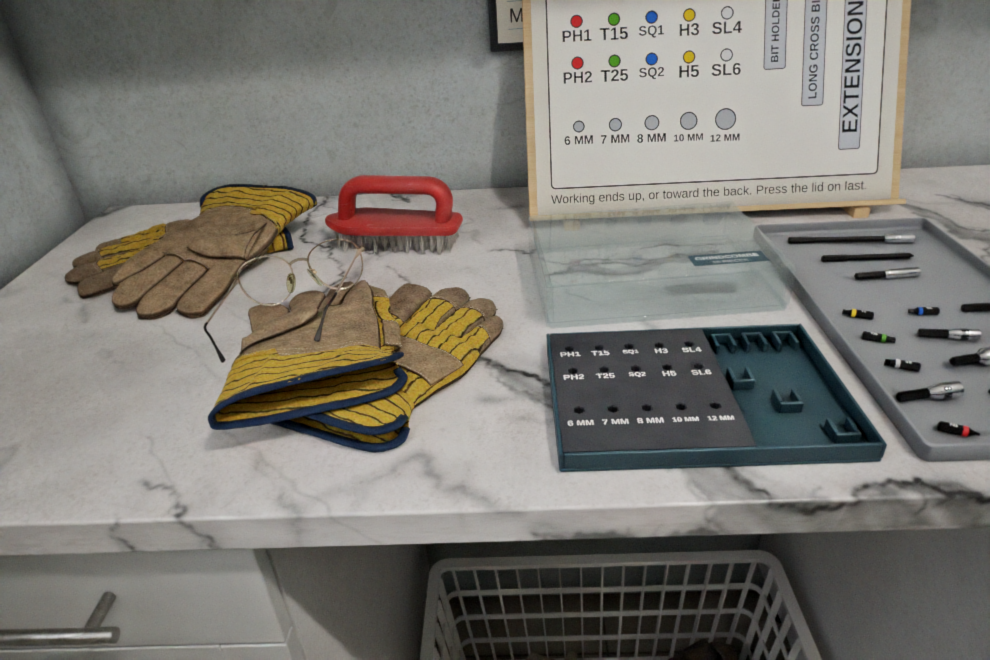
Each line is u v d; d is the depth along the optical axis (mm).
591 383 529
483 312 639
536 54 790
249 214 788
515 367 582
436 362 558
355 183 757
